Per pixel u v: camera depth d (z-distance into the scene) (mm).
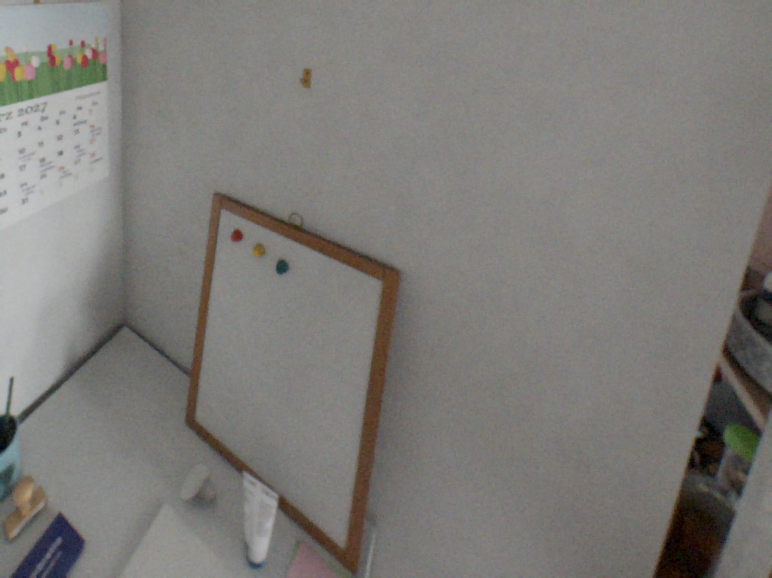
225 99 734
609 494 468
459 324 542
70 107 785
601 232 443
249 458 696
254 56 685
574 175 451
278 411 668
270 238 689
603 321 451
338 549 600
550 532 509
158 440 749
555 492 500
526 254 487
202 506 658
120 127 922
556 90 451
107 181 909
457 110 512
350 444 599
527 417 508
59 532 612
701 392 412
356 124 593
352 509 591
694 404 416
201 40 751
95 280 916
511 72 474
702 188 394
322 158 633
